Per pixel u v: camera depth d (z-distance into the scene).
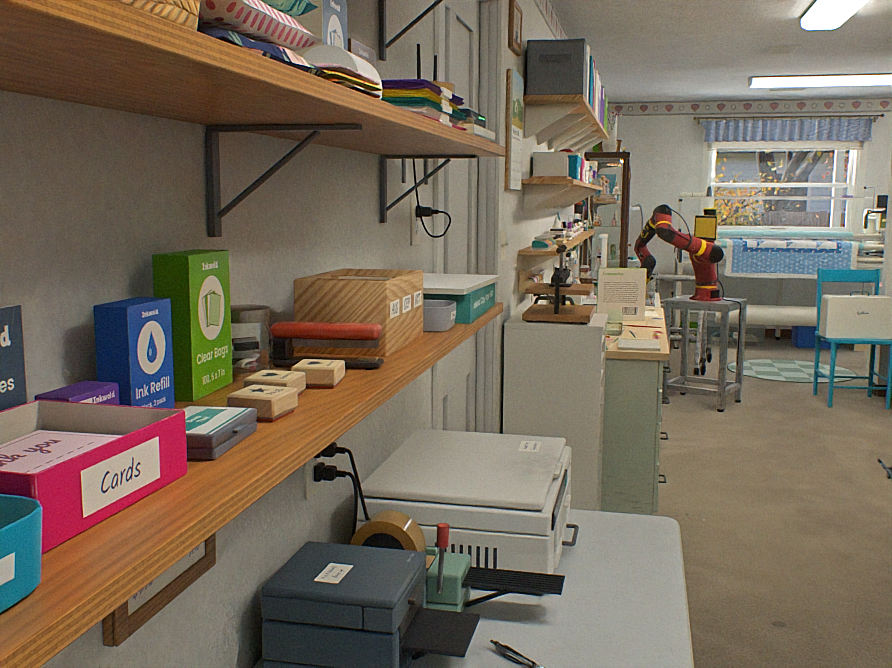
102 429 0.685
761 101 8.768
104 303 0.820
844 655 2.710
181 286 0.896
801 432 5.320
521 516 1.432
